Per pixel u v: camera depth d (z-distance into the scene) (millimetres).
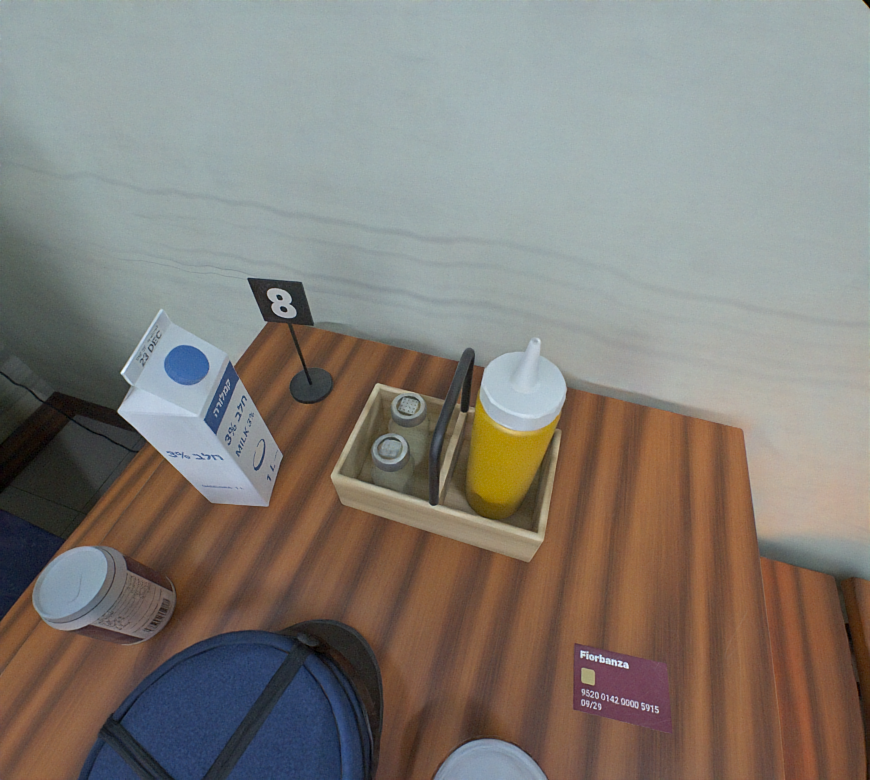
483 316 585
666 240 431
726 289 450
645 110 354
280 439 547
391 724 373
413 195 479
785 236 394
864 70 293
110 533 475
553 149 399
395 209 499
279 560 458
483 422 347
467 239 501
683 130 356
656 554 458
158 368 333
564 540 469
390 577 447
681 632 414
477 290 554
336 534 474
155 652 407
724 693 384
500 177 434
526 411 316
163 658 404
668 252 439
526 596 435
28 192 676
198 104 472
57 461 1379
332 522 482
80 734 369
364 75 399
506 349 620
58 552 756
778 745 361
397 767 356
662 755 359
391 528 478
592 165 399
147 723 286
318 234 563
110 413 1362
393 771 355
